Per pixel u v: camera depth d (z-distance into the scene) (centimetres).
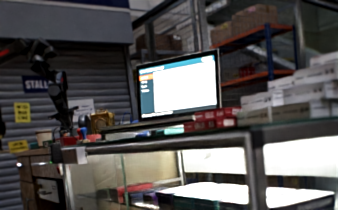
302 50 407.2
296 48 411.7
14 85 364.2
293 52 419.9
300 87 81.2
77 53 397.0
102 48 411.9
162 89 142.5
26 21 352.6
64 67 390.1
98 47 409.2
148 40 404.6
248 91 494.2
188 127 102.3
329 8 399.9
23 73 368.0
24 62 369.5
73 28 376.2
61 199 165.1
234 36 428.1
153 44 398.5
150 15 393.2
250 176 63.1
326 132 72.9
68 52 391.8
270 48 390.5
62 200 165.3
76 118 396.0
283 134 66.5
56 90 212.0
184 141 77.4
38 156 182.5
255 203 63.8
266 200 64.7
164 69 142.2
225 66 523.2
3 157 358.5
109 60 416.1
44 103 378.5
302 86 80.8
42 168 179.5
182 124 114.1
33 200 204.2
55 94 211.3
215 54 133.6
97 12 389.1
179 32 521.0
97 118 178.9
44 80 378.7
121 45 415.7
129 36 408.9
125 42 406.5
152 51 407.5
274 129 65.3
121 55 423.9
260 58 469.1
